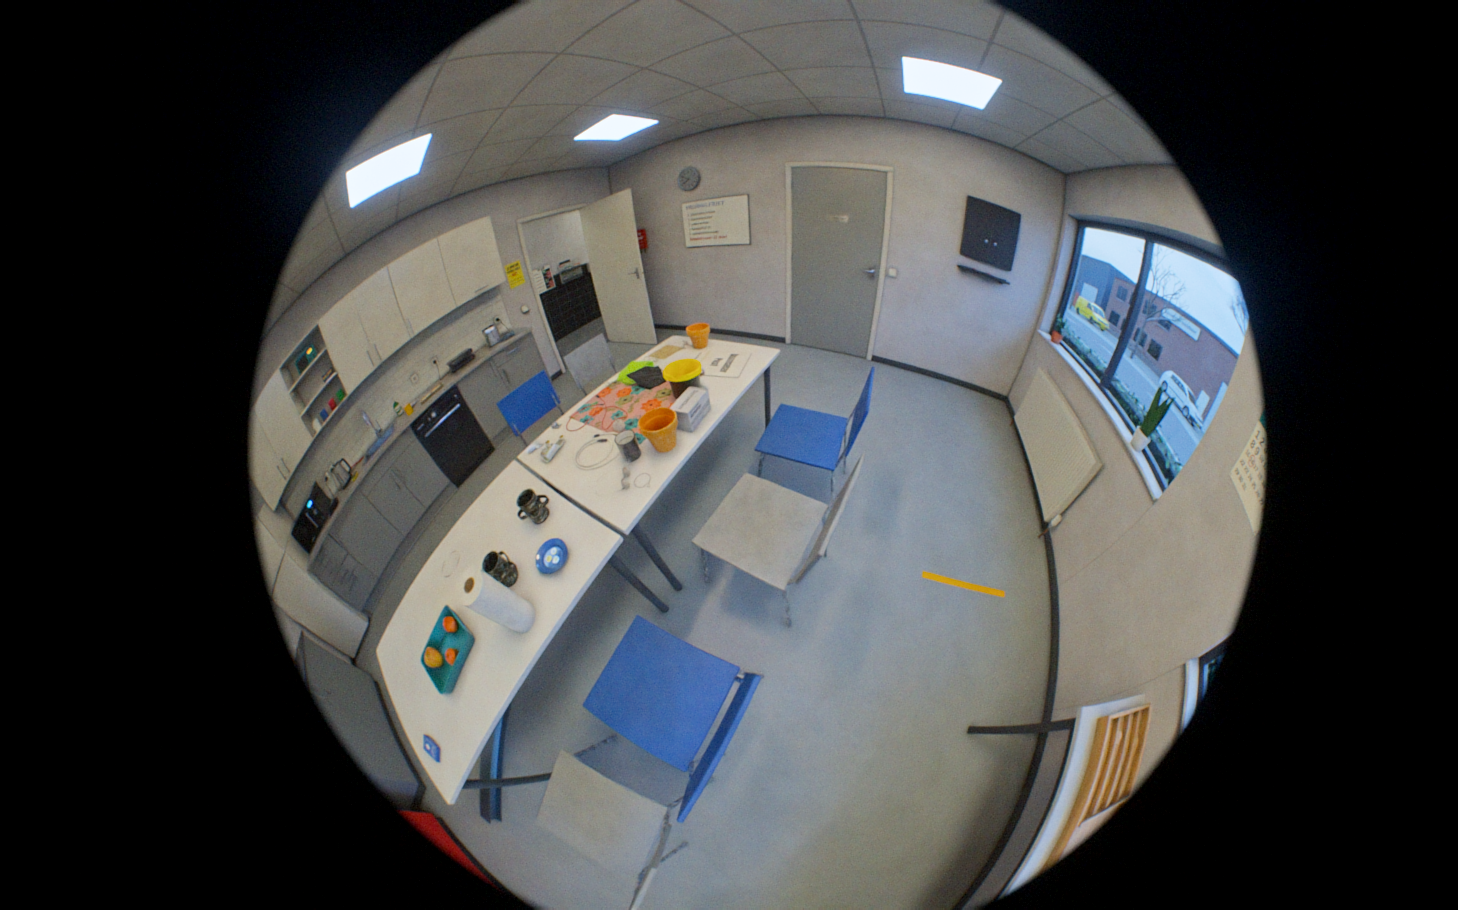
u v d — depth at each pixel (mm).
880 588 1342
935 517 1620
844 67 605
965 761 573
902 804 495
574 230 3641
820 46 424
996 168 1104
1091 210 593
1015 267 1655
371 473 892
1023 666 837
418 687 266
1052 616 962
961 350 2506
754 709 954
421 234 873
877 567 1431
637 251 2718
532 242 3047
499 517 835
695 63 591
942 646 1060
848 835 417
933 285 2233
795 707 952
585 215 2499
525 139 826
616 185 2583
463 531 770
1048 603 1041
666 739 570
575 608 1266
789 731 869
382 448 983
